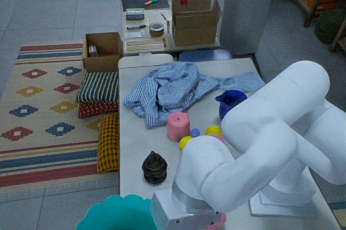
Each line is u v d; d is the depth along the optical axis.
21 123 2.071
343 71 2.481
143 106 1.100
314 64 0.485
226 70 1.341
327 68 2.508
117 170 1.818
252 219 0.875
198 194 0.455
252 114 0.456
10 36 2.780
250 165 0.408
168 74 1.112
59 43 2.721
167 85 1.111
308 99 0.472
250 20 2.332
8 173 1.808
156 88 1.093
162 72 1.121
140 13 2.123
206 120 1.134
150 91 1.089
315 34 2.788
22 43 2.710
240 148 0.460
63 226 1.596
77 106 2.185
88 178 1.783
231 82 1.253
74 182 1.767
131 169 0.984
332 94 2.296
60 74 2.427
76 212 1.646
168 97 1.090
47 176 1.792
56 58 2.569
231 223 0.866
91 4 3.218
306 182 0.859
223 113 1.059
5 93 2.272
